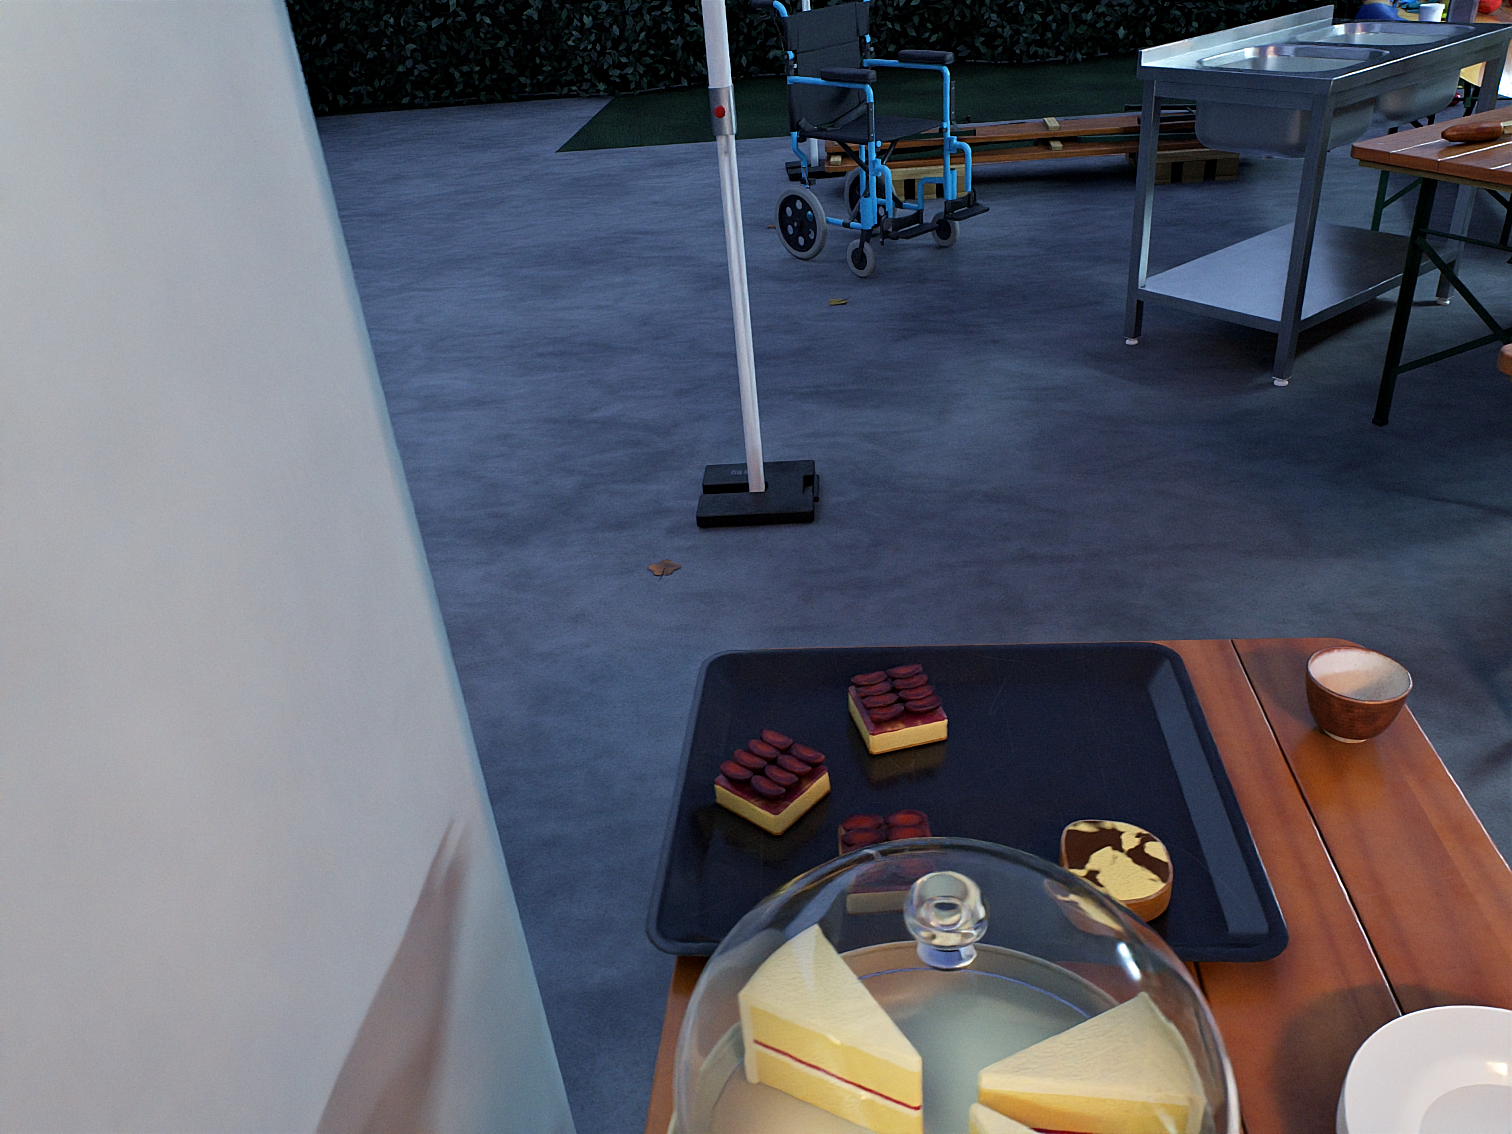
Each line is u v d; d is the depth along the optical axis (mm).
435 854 1021
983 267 4690
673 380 3917
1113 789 954
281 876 755
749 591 2732
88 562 585
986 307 4280
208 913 677
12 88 538
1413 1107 668
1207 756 948
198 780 671
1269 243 4022
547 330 4469
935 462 3228
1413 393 3353
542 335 4424
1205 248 4662
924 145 5723
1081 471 3110
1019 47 8737
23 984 528
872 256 4615
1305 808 920
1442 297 3913
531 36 9252
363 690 889
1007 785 969
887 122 4780
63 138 571
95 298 593
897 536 2895
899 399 3623
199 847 670
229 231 719
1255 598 2535
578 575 2861
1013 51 9040
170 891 643
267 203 768
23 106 545
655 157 7075
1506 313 3813
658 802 2134
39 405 552
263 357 755
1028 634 2490
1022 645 1100
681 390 3835
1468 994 764
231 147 725
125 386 616
